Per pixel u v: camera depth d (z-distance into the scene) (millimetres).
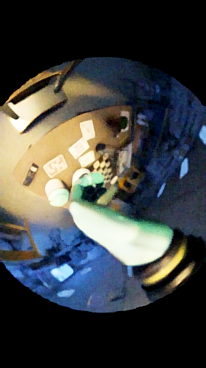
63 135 206
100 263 2441
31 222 898
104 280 856
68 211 1762
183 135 1270
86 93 420
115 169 695
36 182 221
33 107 156
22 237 519
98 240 52
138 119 1142
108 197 988
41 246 1507
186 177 1383
